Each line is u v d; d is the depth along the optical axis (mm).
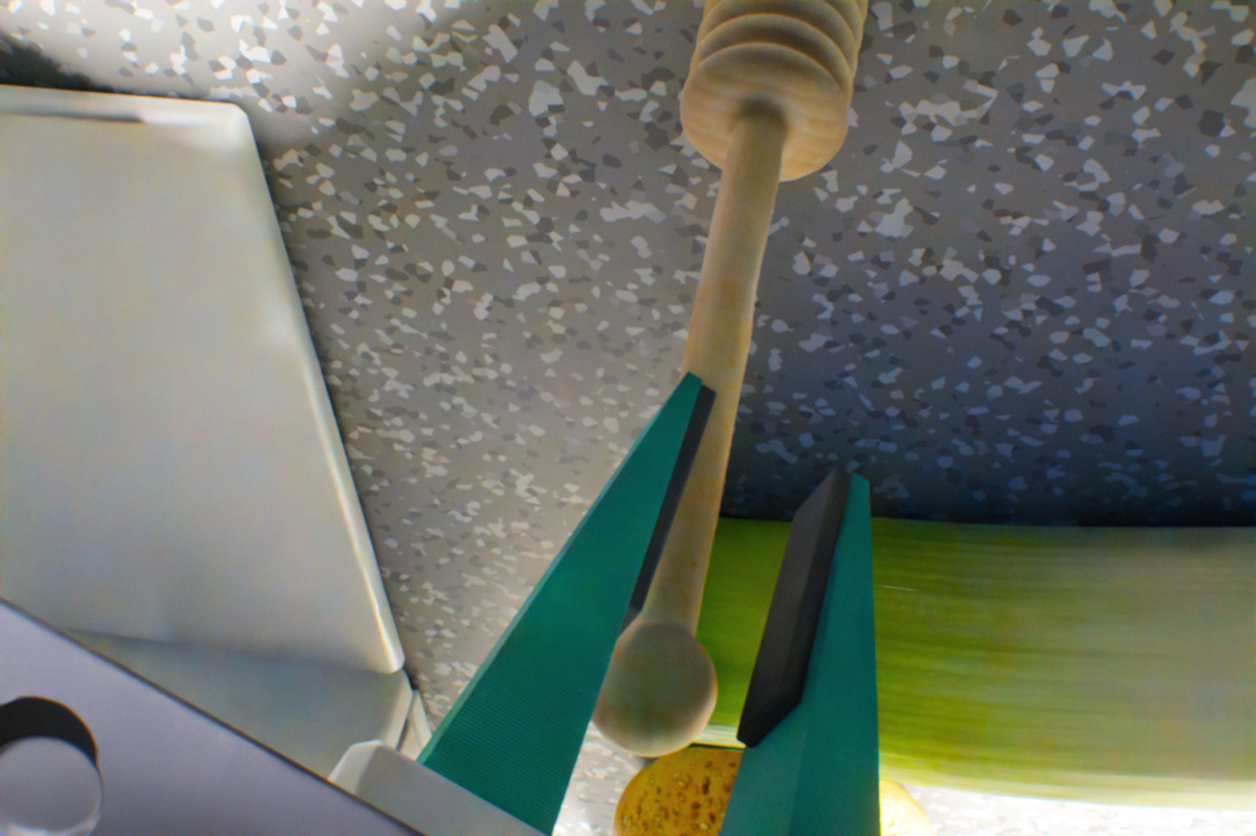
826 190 256
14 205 284
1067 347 271
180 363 307
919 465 299
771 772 150
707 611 292
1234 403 273
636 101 250
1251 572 271
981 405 284
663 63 244
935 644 280
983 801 381
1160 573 275
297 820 95
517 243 277
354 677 379
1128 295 260
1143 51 227
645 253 273
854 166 251
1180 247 251
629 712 160
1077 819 379
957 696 279
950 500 305
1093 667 272
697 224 266
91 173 274
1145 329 264
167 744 94
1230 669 266
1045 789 284
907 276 266
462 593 358
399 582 359
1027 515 304
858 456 300
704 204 262
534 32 244
